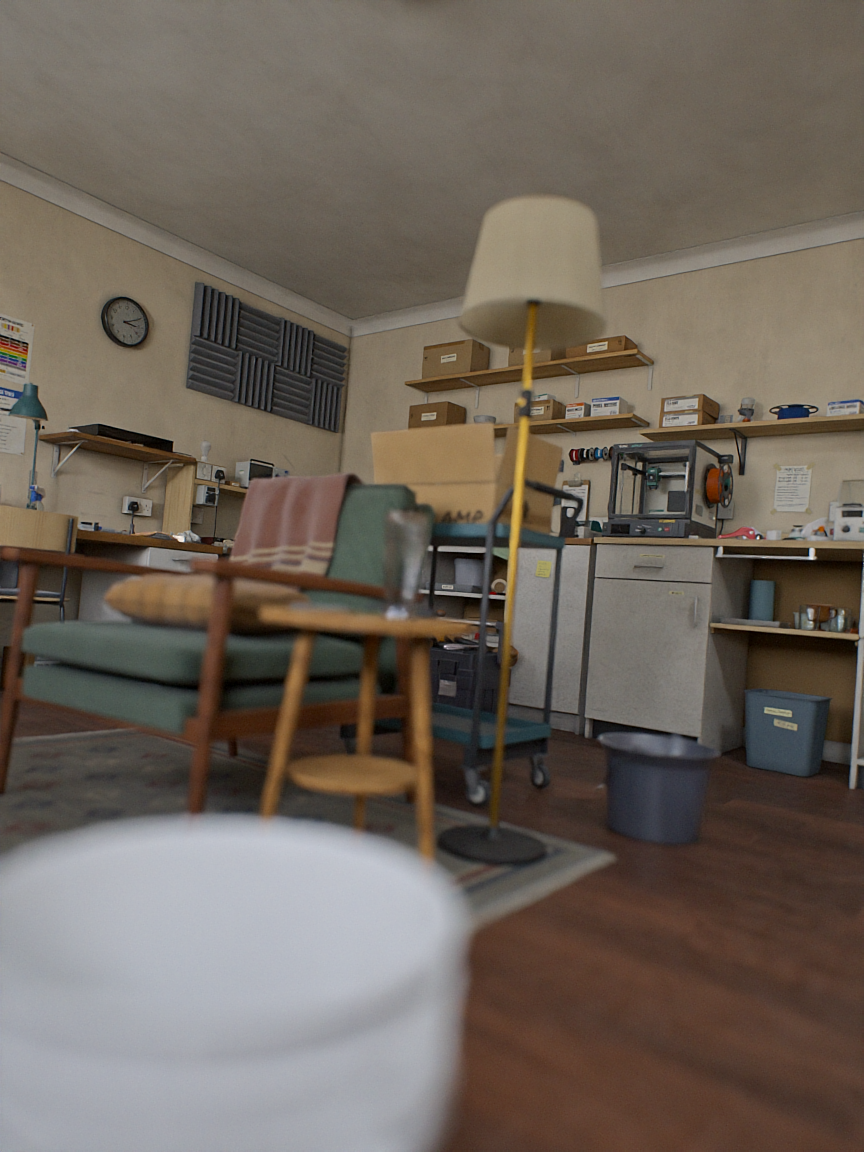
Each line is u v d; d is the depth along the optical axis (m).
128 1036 0.359
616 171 3.274
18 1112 0.373
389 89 2.860
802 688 3.495
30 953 0.539
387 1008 0.412
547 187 3.442
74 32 2.691
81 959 0.579
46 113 3.185
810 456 3.565
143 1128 0.360
